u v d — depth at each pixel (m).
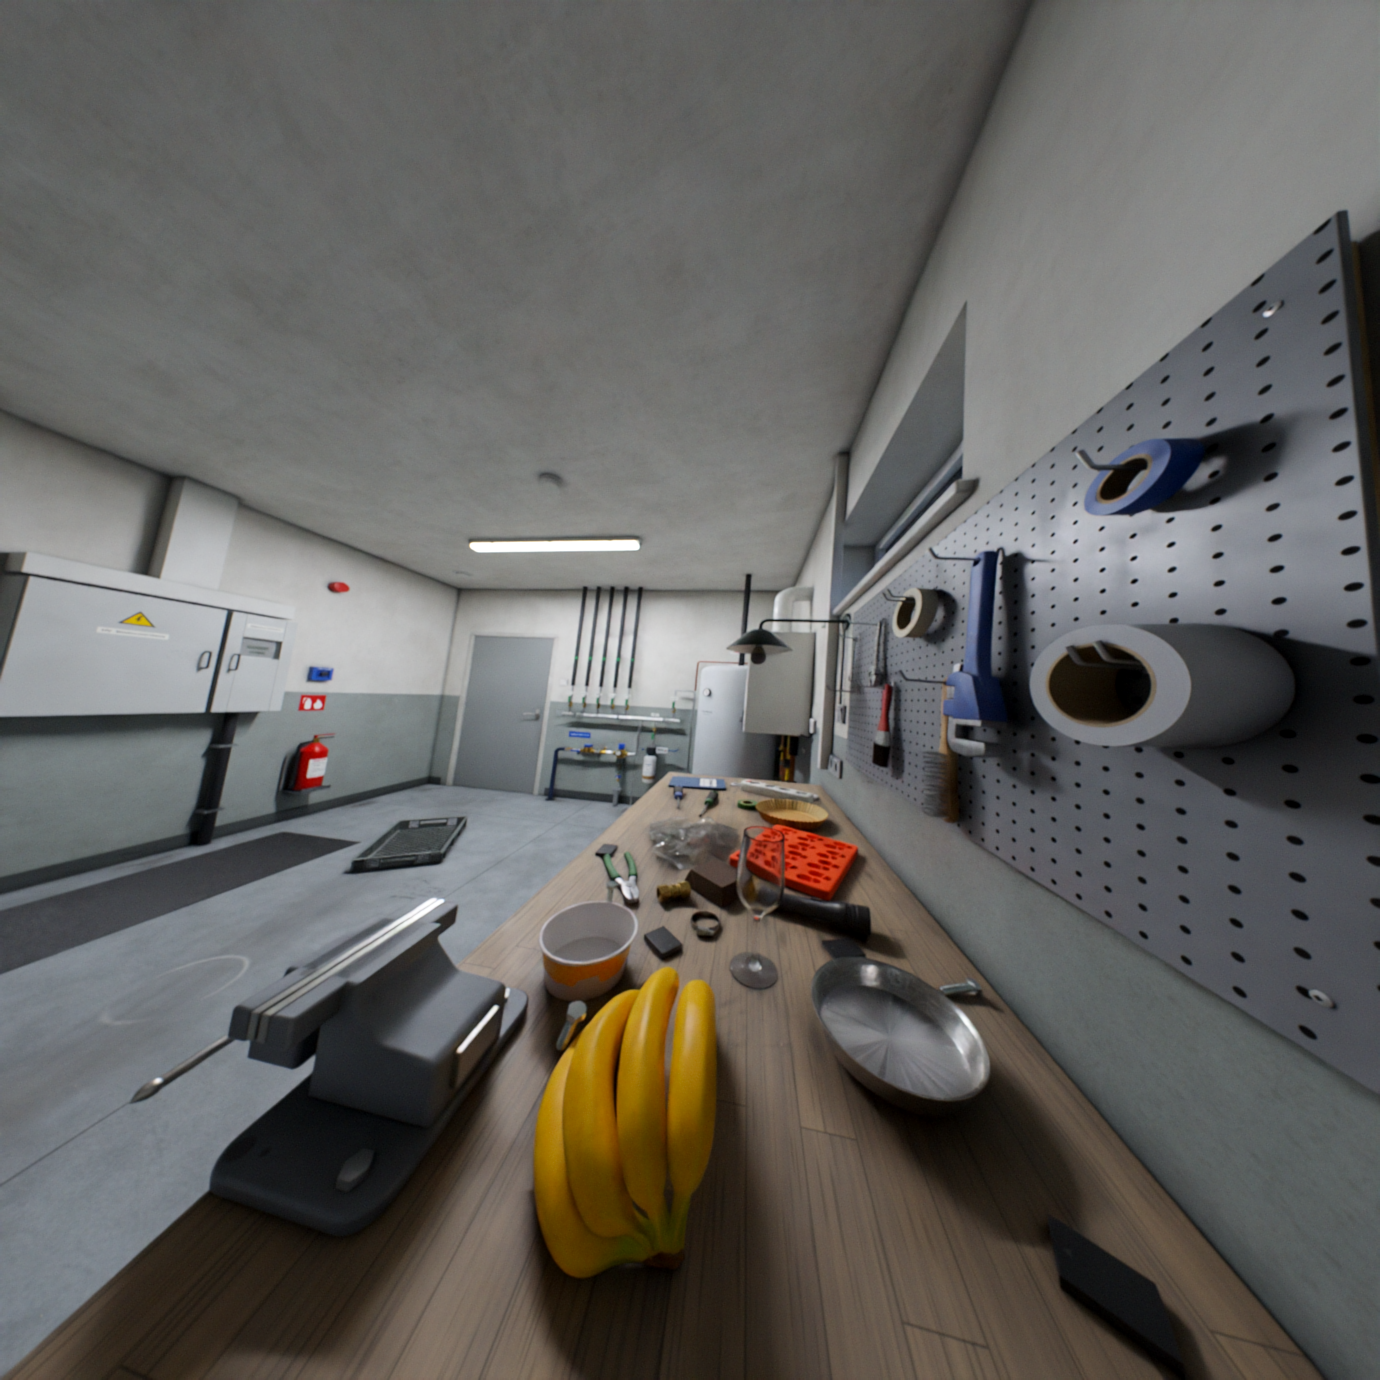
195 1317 0.180
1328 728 0.182
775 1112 0.283
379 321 1.001
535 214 0.758
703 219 0.751
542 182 0.709
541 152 0.670
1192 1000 0.245
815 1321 0.188
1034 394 0.438
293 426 1.440
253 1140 0.241
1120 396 0.305
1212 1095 0.231
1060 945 0.345
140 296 0.968
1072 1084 0.317
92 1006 1.039
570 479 1.699
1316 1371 0.181
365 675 2.885
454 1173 0.238
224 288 0.937
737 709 2.444
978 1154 0.263
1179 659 0.204
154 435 1.542
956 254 0.665
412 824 2.499
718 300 0.903
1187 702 0.201
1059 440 0.395
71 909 1.440
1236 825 0.213
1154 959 0.268
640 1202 0.205
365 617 2.851
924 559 0.643
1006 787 0.400
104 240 0.845
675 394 1.190
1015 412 0.469
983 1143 0.270
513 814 2.804
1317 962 0.180
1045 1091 0.310
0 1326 0.532
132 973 1.158
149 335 1.080
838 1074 0.315
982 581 0.428
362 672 2.861
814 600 1.970
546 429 1.382
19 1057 0.895
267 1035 0.243
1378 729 0.168
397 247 0.828
